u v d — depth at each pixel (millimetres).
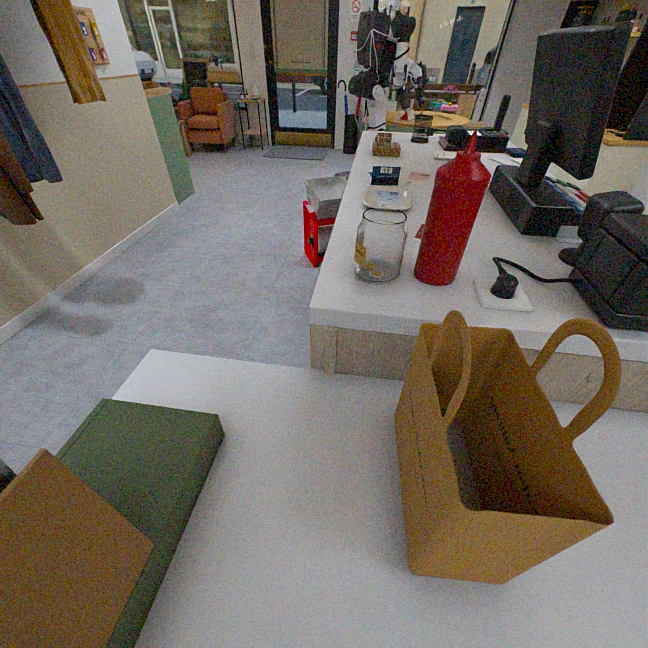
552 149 735
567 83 656
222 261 2396
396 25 2230
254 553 402
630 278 460
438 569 366
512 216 800
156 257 2423
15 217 1308
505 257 667
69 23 1583
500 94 4346
